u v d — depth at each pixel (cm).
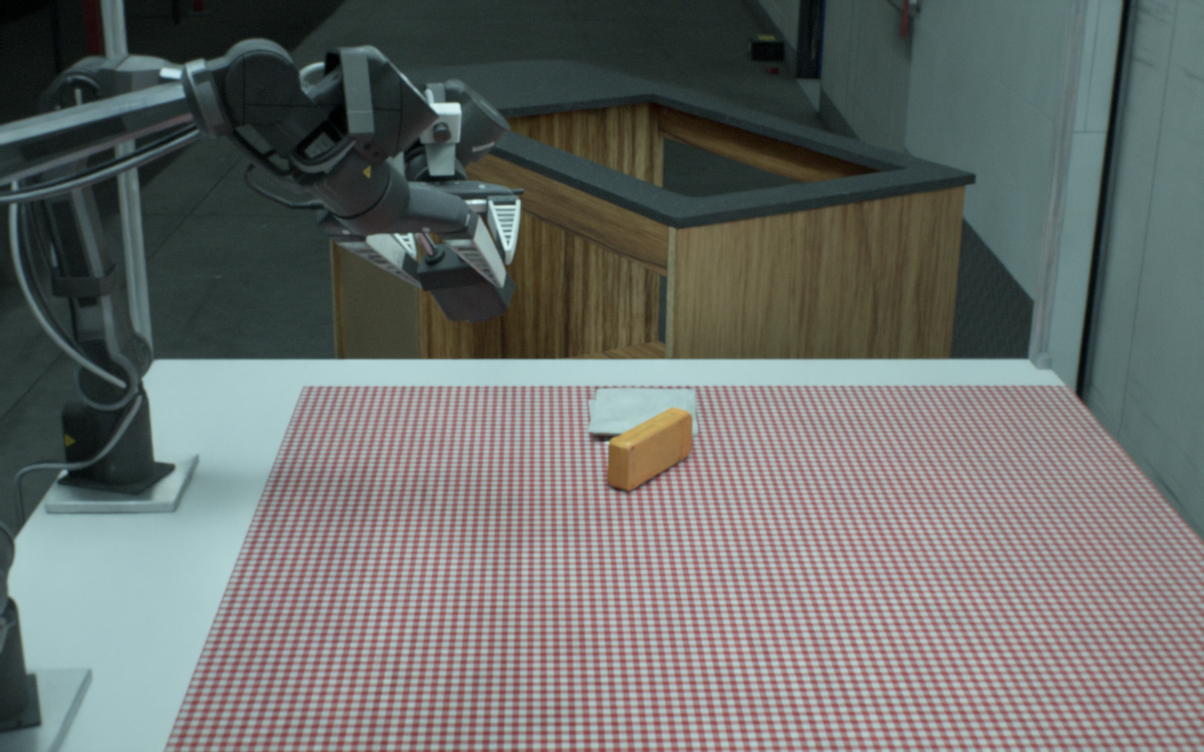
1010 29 363.1
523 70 311.7
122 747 126.7
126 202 200.7
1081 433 189.6
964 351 403.2
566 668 138.5
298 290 482.0
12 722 126.8
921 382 205.2
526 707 132.6
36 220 158.5
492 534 162.6
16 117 714.1
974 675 138.2
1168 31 295.8
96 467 168.9
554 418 192.0
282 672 137.3
